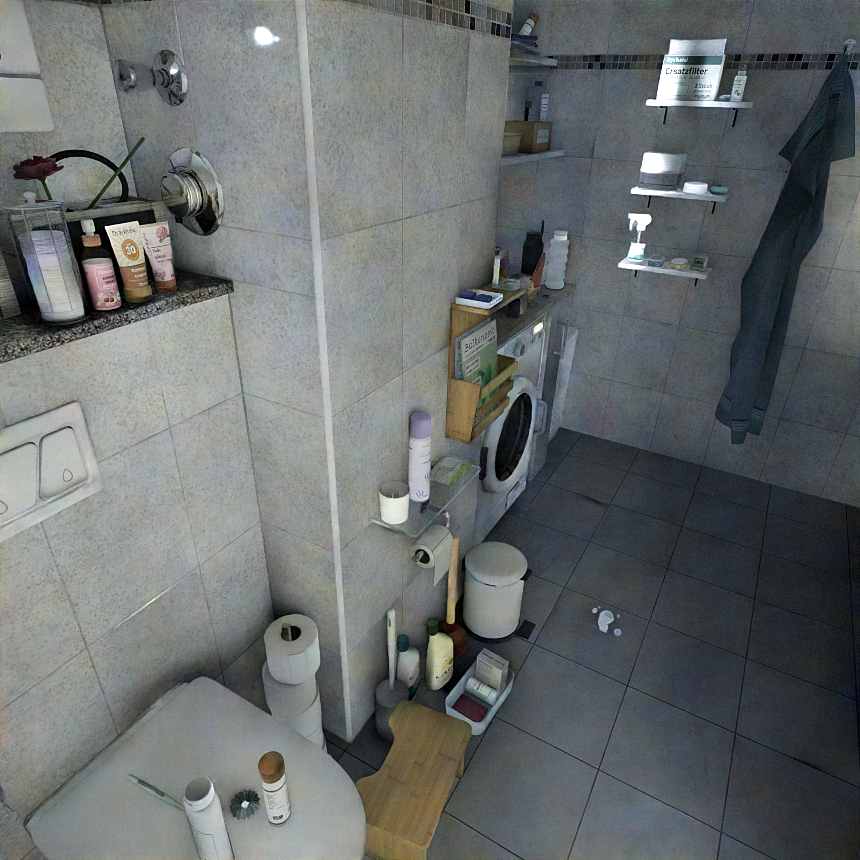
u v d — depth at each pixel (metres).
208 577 1.301
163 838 0.992
